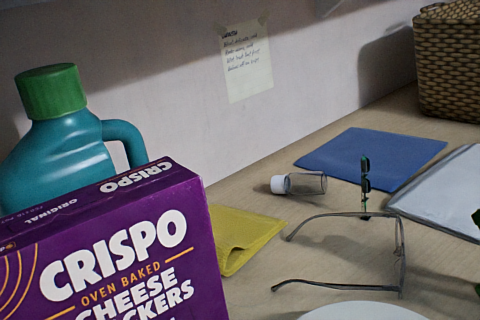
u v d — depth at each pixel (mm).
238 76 779
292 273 545
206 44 721
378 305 418
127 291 327
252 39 781
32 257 282
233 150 812
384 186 690
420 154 769
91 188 344
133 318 336
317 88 926
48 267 289
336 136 897
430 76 883
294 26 841
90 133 432
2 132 554
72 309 307
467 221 571
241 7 750
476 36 785
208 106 752
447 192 634
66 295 302
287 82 863
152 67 668
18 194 401
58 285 297
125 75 642
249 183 774
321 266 549
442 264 522
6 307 282
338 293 503
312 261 560
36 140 417
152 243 329
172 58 686
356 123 952
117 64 631
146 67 661
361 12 963
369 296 492
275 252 588
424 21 841
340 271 536
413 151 784
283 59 842
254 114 826
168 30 671
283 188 704
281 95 861
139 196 319
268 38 805
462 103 859
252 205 705
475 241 547
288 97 875
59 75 406
